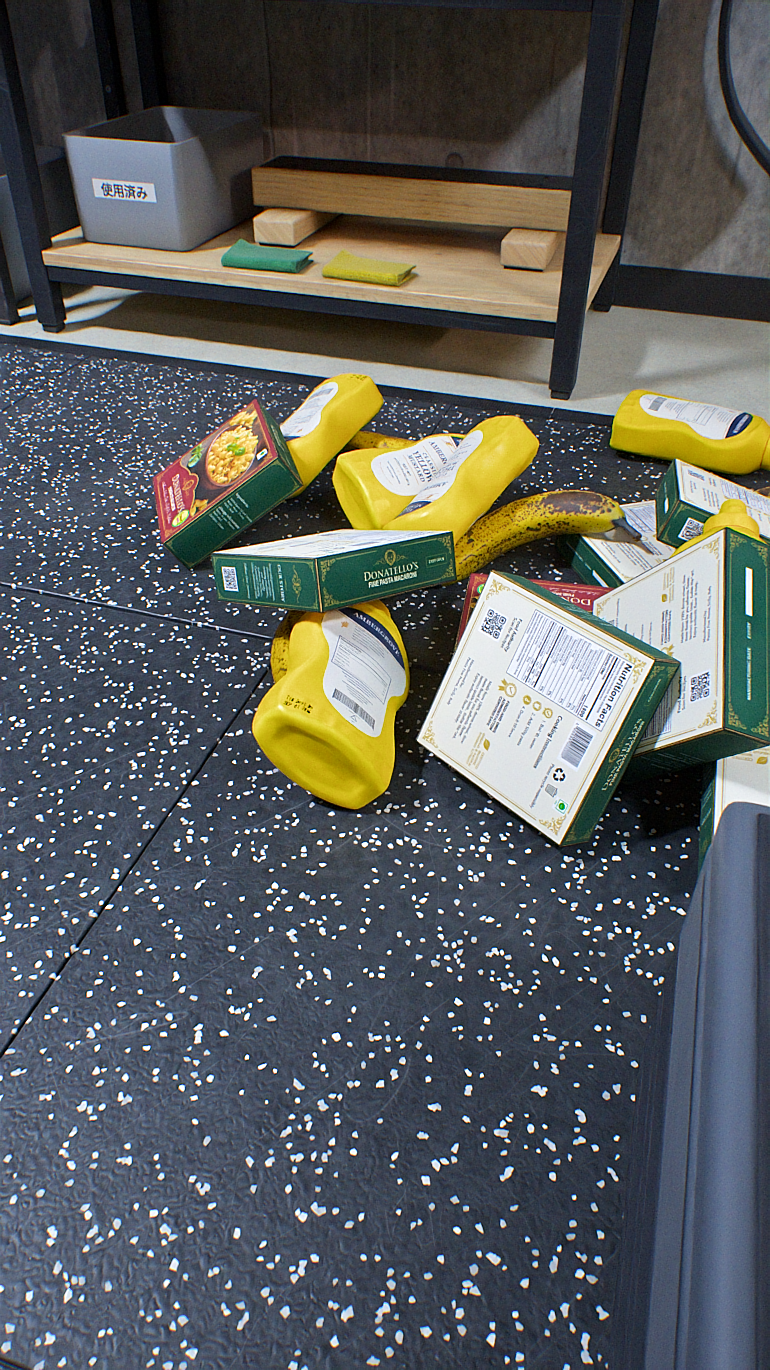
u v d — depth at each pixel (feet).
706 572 1.908
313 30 4.552
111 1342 1.301
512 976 1.760
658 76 4.244
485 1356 1.294
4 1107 1.556
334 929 1.837
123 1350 1.294
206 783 2.143
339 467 2.962
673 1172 1.040
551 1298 1.349
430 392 3.929
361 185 4.207
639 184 4.515
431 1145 1.516
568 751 1.921
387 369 4.130
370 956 1.791
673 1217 0.984
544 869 1.960
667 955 1.800
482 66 4.427
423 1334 1.313
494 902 1.893
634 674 1.836
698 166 4.399
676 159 4.409
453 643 2.570
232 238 4.406
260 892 1.905
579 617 1.917
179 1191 1.456
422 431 3.633
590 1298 1.350
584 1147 1.516
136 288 4.171
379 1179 1.474
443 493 2.596
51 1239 1.401
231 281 4.012
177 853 1.982
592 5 3.090
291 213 4.301
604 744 1.871
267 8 4.557
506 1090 1.588
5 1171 1.477
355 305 3.916
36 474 3.316
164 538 2.769
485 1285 1.361
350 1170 1.484
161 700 2.368
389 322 4.613
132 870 1.945
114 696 2.378
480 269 4.061
